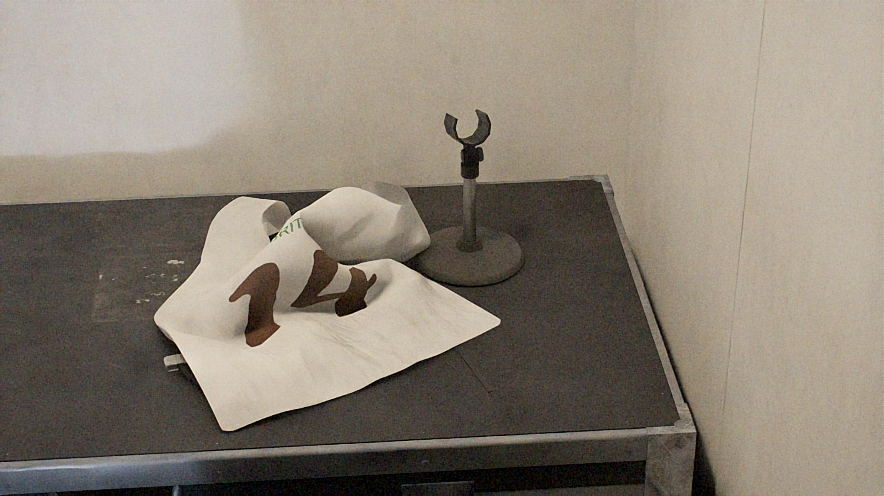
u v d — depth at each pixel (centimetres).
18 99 210.2
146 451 160.6
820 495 137.6
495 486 164.5
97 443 161.7
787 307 145.1
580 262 190.0
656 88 198.7
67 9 204.5
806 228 138.1
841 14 126.1
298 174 218.8
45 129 212.7
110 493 161.4
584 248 192.7
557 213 199.8
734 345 165.3
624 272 188.1
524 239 194.6
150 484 161.0
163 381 170.5
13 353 175.1
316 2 206.5
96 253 192.6
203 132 214.6
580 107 216.8
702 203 176.7
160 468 160.1
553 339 176.6
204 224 198.2
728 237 165.7
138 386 169.8
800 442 142.9
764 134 150.1
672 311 195.3
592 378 170.4
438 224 197.7
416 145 217.9
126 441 161.9
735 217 162.4
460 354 174.0
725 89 164.1
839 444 131.7
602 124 218.4
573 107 216.7
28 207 202.1
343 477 162.5
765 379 153.8
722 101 165.6
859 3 121.8
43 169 215.6
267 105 213.3
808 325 138.8
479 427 163.4
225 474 161.0
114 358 174.2
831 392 133.2
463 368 172.1
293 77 211.5
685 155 184.1
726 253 166.9
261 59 209.9
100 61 208.4
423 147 218.1
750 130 155.1
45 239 195.5
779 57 144.0
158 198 203.8
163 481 160.9
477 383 169.8
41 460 159.7
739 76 158.3
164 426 164.0
